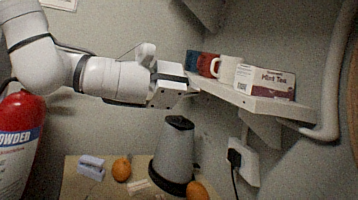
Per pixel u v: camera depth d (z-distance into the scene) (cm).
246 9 75.2
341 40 48.9
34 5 31.0
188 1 83.3
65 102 78.5
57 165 78.5
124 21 84.6
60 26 77.0
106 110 83.6
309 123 52.7
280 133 57.0
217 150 76.6
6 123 57.9
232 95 53.3
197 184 64.8
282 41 60.2
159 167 71.3
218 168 75.0
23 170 61.3
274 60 61.4
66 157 76.0
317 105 51.8
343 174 49.9
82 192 62.0
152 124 90.2
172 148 70.0
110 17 82.7
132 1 85.4
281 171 57.4
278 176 58.0
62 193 61.0
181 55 93.5
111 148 84.8
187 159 70.1
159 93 33.0
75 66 35.5
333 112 48.6
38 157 76.3
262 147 61.2
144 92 32.3
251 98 47.7
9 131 58.0
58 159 78.5
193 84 36.6
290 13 59.7
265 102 47.5
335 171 50.6
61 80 29.7
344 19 49.3
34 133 61.9
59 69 29.3
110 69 32.1
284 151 56.6
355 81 46.5
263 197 61.5
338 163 50.1
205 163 81.5
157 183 69.5
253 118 54.3
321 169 51.9
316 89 52.1
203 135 85.3
